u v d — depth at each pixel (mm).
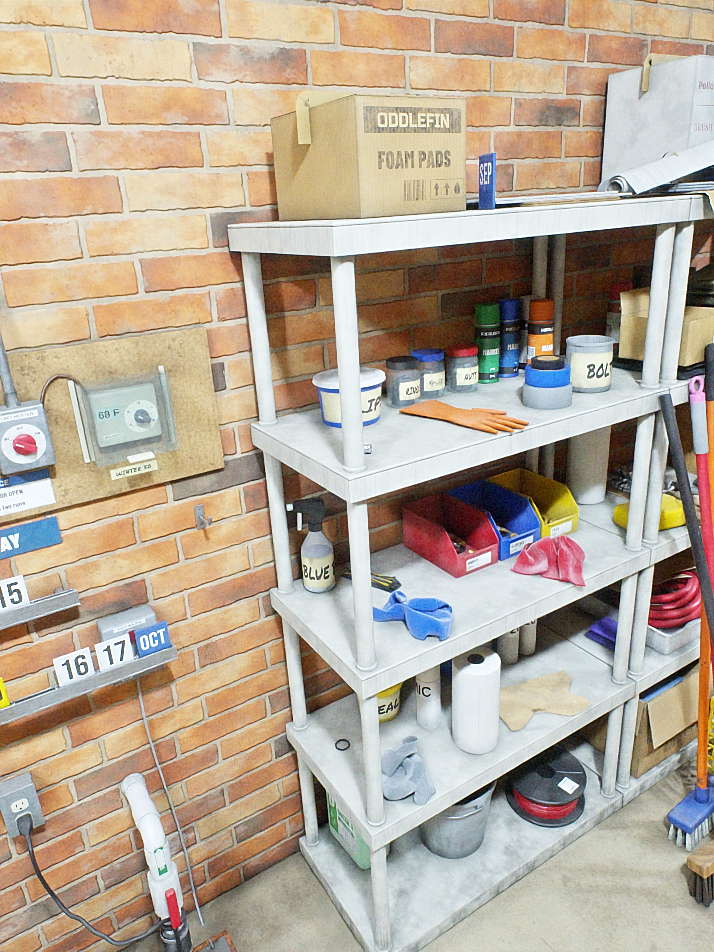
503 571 1750
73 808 1632
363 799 1636
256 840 1978
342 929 1854
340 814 1949
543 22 1703
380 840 1562
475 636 1535
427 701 1807
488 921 1851
